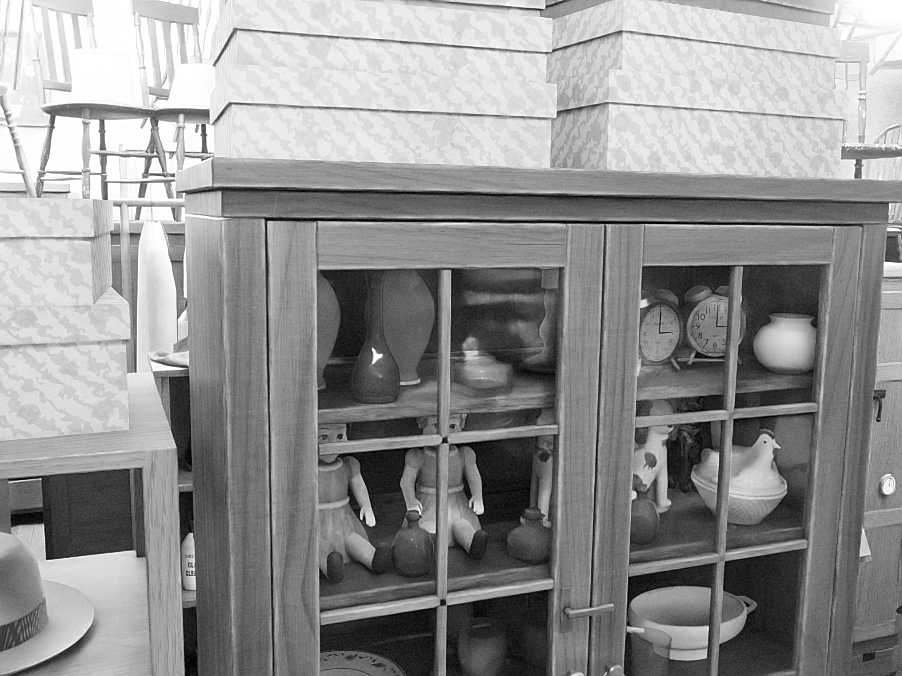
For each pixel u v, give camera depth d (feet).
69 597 3.944
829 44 4.193
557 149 4.113
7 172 9.898
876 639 11.331
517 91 3.504
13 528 16.686
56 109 11.135
